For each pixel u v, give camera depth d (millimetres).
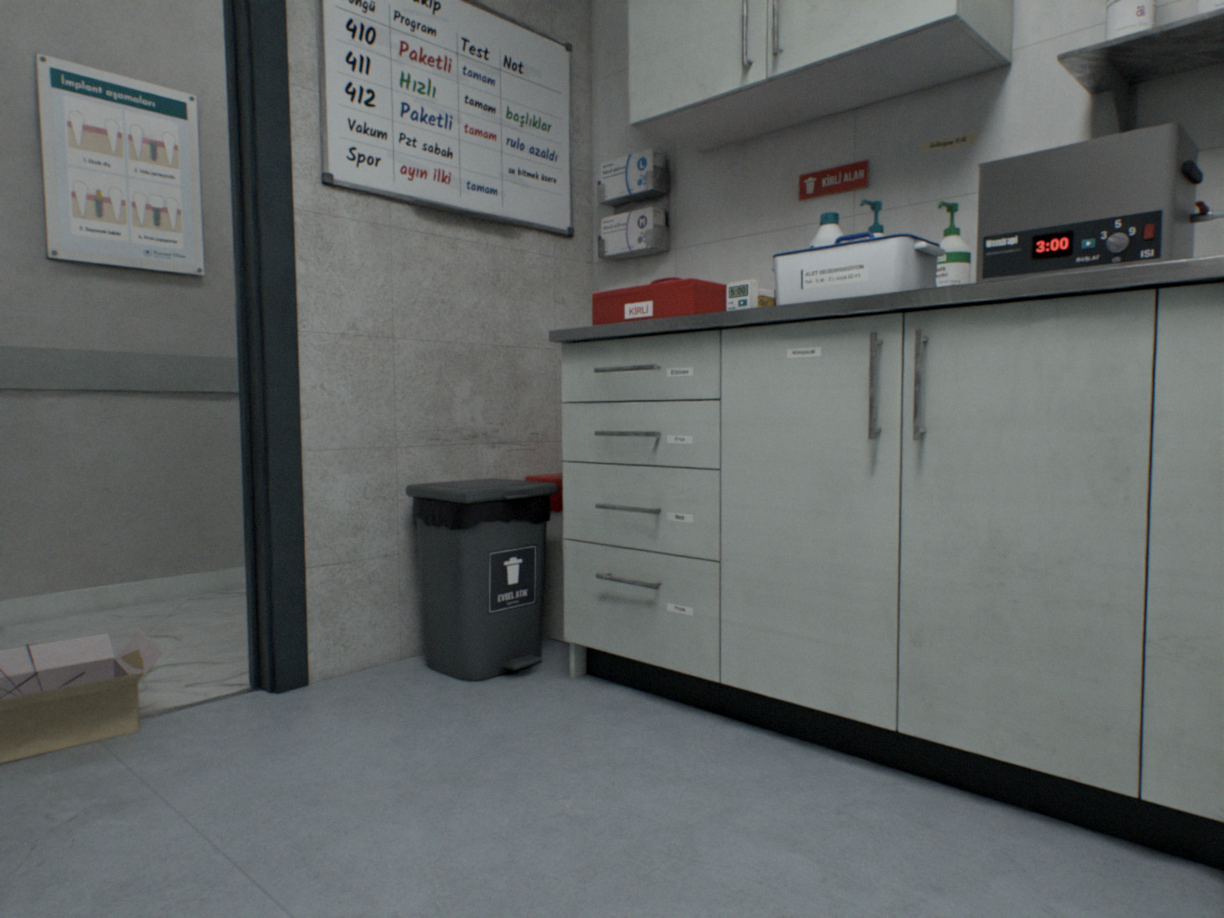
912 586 1470
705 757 1637
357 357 2164
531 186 2558
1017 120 1850
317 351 2083
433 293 2327
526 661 2139
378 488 2225
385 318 2220
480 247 2440
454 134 2343
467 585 2079
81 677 1924
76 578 2860
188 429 3103
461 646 2104
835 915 1125
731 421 1722
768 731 1768
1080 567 1283
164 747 1709
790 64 1875
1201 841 1250
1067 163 1378
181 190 3033
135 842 1332
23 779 1568
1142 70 1624
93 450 2881
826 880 1208
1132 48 1525
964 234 1941
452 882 1208
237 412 3232
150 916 1136
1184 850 1265
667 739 1728
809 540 1609
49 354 2767
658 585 1874
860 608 1542
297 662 2060
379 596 2241
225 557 3221
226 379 3185
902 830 1351
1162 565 1209
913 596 1470
